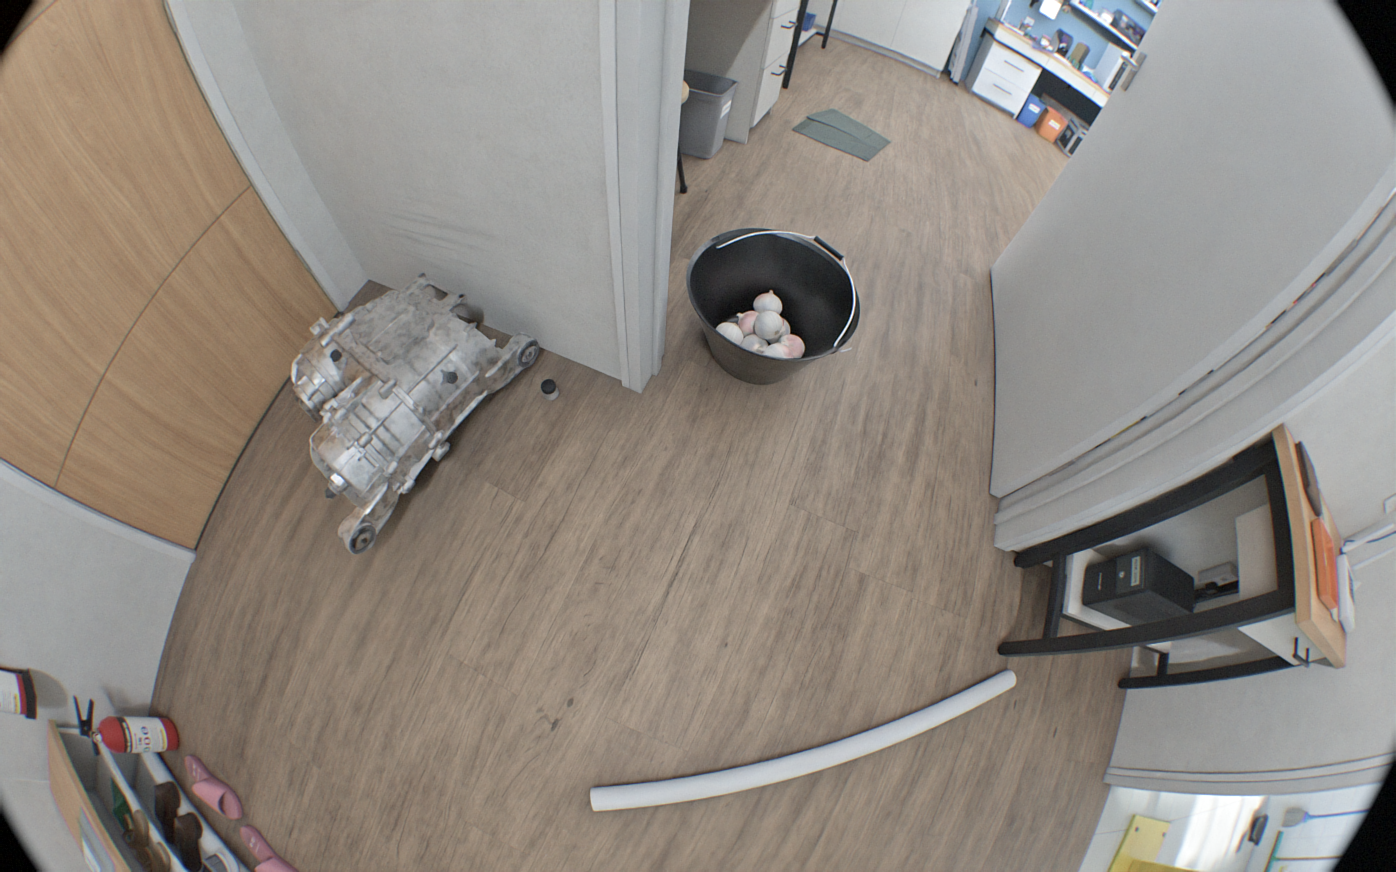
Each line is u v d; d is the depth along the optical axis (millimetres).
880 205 1517
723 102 1309
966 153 1930
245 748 557
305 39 392
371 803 591
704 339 1152
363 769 626
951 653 844
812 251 1013
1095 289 744
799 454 1033
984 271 1425
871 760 737
